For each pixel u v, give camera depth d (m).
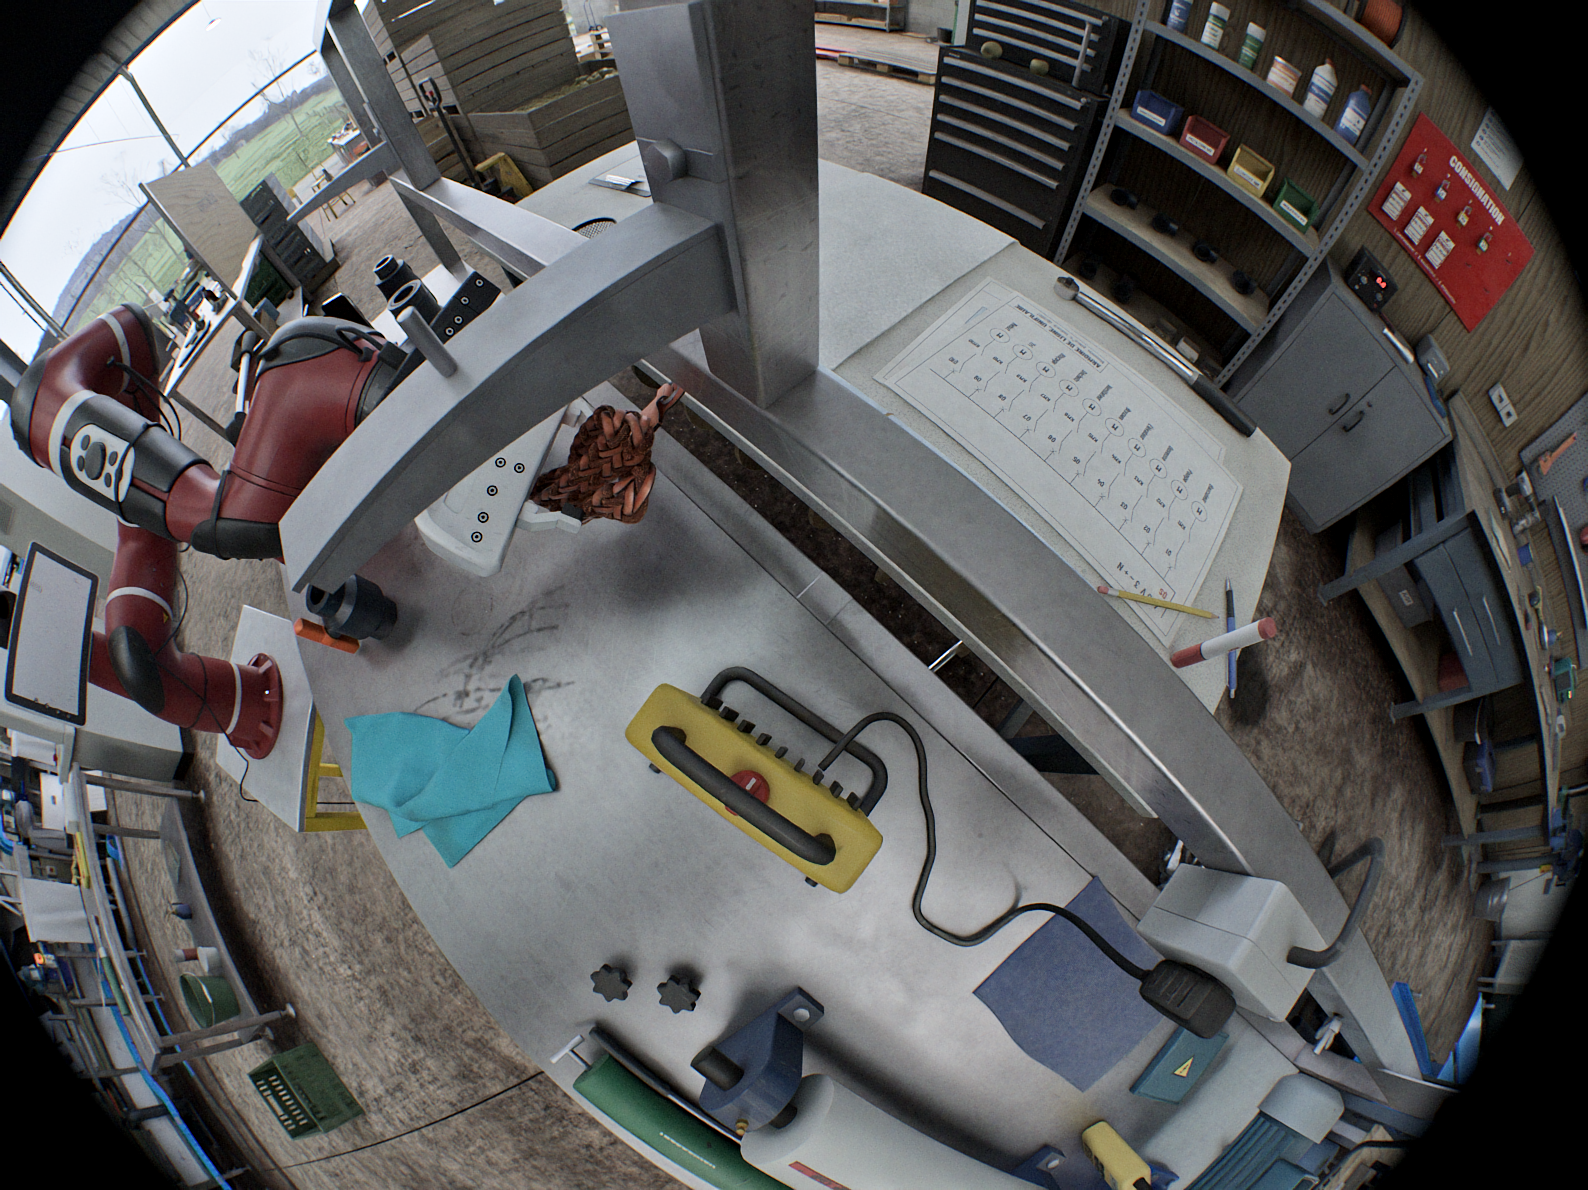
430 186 0.418
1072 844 0.361
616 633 0.458
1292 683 1.115
